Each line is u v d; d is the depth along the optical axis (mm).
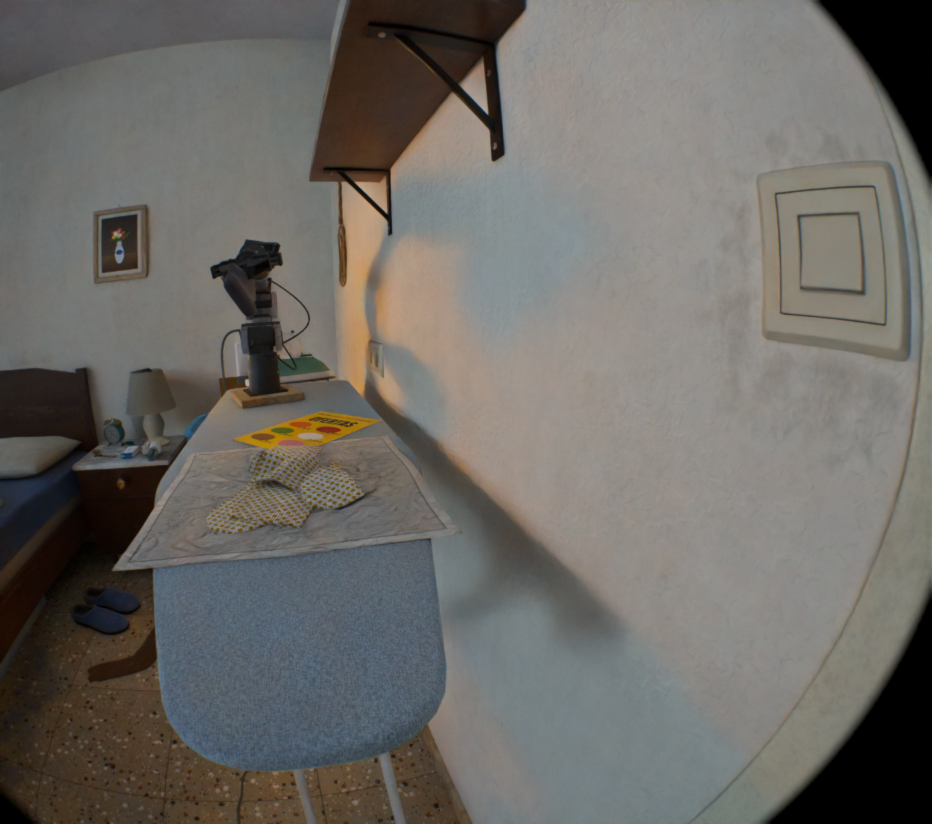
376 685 188
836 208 98
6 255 1396
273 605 254
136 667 1004
